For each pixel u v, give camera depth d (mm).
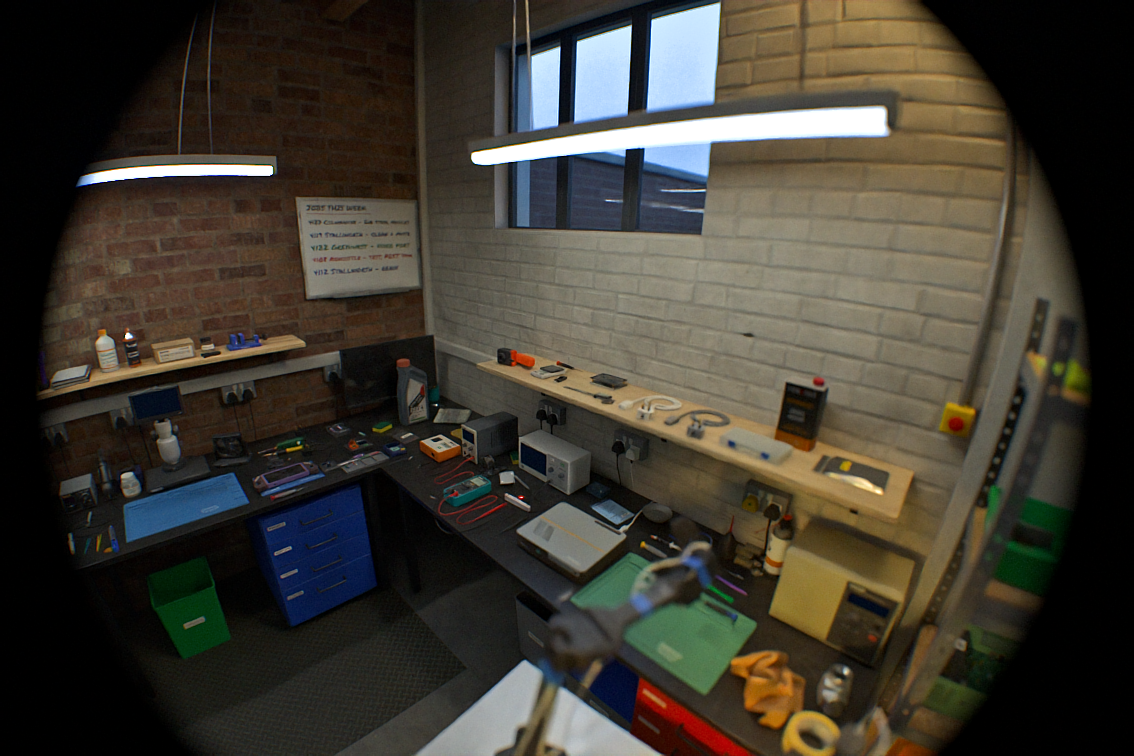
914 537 1202
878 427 1222
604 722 1024
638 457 1804
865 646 1075
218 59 1656
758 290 1382
